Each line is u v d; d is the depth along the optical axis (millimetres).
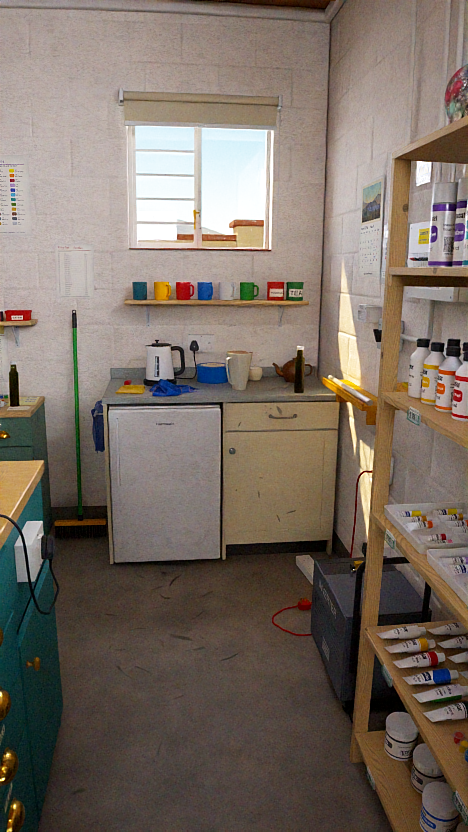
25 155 3135
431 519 1577
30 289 3305
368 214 2659
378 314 2538
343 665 2001
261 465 3113
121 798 1719
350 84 2871
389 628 1733
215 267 3392
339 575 2228
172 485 3018
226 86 3175
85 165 3185
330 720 2048
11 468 1713
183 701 2137
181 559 3120
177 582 2978
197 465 3009
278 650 2442
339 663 2037
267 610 2736
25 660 1461
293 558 3243
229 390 3133
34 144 3131
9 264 3258
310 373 3421
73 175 3192
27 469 1707
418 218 2159
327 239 3345
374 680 2031
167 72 3124
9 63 3025
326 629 2215
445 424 1245
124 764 1846
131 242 3400
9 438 3080
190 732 1988
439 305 2014
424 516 1577
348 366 3014
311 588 2932
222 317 3463
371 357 2687
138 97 3075
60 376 3435
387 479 1641
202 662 2360
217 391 3104
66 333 3380
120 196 3245
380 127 2501
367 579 1707
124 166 3211
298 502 3185
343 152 3010
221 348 3504
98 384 3468
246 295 3304
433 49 1991
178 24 3076
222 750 1911
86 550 3305
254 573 3076
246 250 3377
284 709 2102
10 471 1687
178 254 3355
